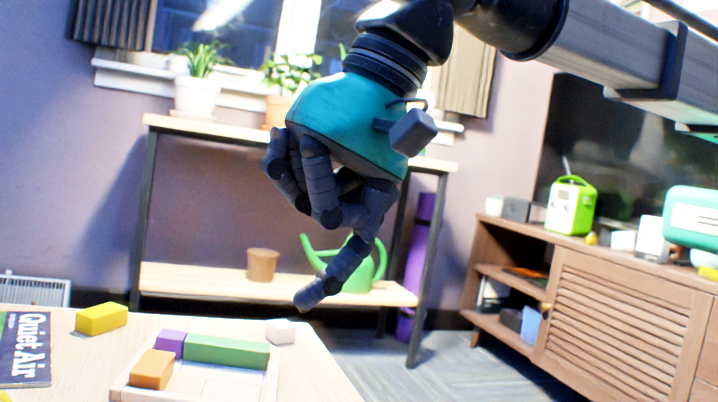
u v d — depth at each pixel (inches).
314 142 13.73
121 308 25.46
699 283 47.32
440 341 86.71
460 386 69.39
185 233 75.58
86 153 69.38
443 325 92.51
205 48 62.72
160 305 75.14
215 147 75.48
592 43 17.31
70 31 65.46
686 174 59.20
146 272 65.07
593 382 57.50
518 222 78.77
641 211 64.79
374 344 80.66
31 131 66.49
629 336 54.14
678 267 54.07
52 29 65.71
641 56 18.68
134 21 65.75
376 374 69.38
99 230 71.28
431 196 81.40
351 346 78.27
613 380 55.07
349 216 14.71
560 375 62.36
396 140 12.46
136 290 58.79
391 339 84.13
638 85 19.71
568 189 70.17
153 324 26.65
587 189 69.21
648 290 52.33
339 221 14.59
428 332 90.52
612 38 17.77
